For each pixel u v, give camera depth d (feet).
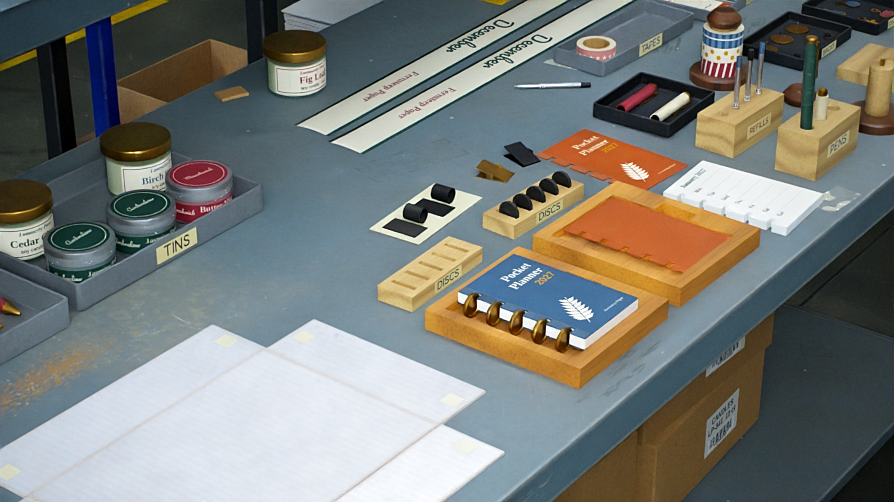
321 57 7.312
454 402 5.463
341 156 6.867
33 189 6.188
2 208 6.073
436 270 6.041
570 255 6.142
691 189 6.571
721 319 5.892
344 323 5.861
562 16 8.017
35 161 13.477
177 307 5.944
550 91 7.360
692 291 5.984
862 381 9.561
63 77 9.226
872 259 12.258
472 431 5.355
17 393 5.521
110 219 6.167
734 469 8.906
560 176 6.550
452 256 6.120
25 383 5.567
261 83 7.423
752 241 6.231
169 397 5.486
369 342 5.747
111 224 6.172
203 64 10.012
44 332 5.756
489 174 6.695
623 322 5.735
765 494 8.736
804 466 8.927
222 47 9.964
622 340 5.678
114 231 6.181
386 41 7.788
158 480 5.131
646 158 6.842
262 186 6.661
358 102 7.254
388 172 6.756
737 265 6.177
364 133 7.017
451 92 7.338
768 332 8.924
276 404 5.451
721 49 7.324
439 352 5.716
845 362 9.715
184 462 5.204
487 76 7.472
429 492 5.088
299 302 5.971
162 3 16.069
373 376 5.583
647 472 8.347
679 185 6.597
